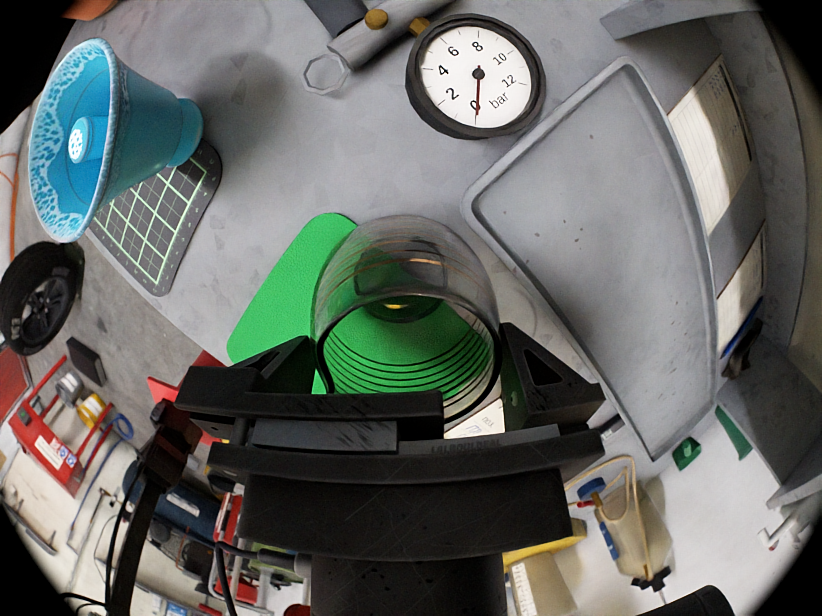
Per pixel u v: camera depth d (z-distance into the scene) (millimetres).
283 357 104
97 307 1049
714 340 245
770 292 234
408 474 58
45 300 642
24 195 543
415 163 159
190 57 103
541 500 53
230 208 159
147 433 1572
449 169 162
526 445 60
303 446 66
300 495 57
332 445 66
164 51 93
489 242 165
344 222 168
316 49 119
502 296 204
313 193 162
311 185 159
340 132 146
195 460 1667
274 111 135
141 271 165
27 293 458
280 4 98
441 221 177
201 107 123
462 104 127
